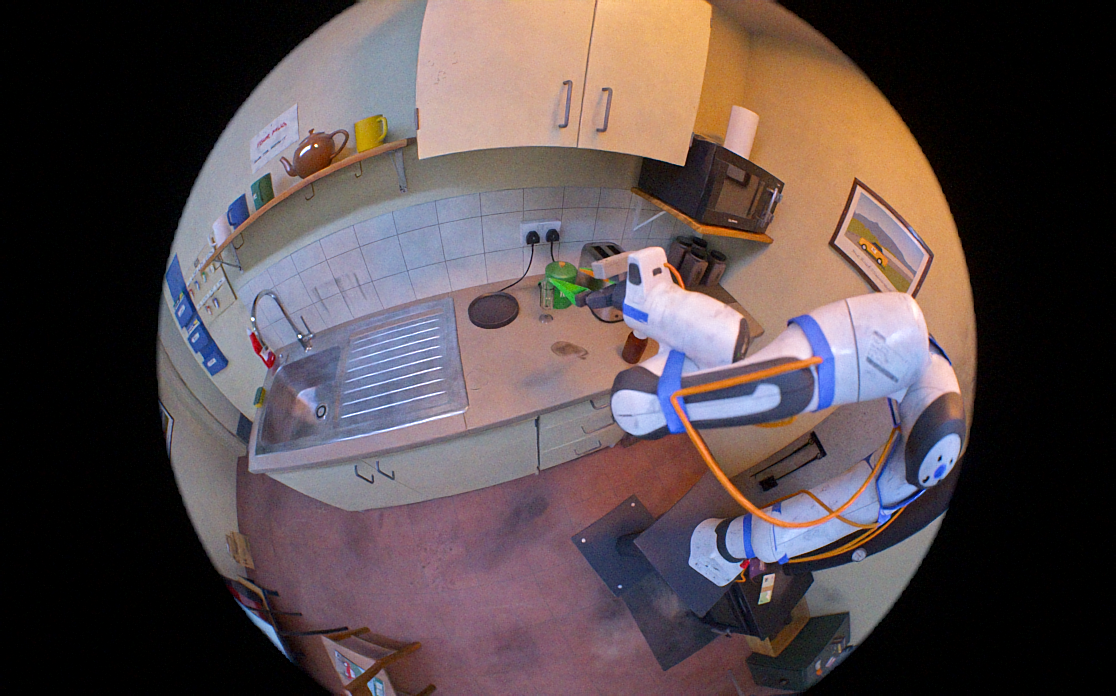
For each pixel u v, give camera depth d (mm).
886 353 93
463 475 939
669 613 849
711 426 235
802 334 173
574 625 825
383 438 549
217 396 580
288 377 653
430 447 669
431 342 777
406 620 666
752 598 465
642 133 465
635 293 344
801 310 800
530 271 1031
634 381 297
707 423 235
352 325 783
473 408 645
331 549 791
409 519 1094
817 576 547
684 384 248
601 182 840
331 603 515
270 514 687
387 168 511
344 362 679
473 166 639
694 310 288
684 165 604
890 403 118
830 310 156
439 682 391
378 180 524
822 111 255
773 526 244
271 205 249
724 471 1428
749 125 498
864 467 153
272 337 606
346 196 497
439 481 910
